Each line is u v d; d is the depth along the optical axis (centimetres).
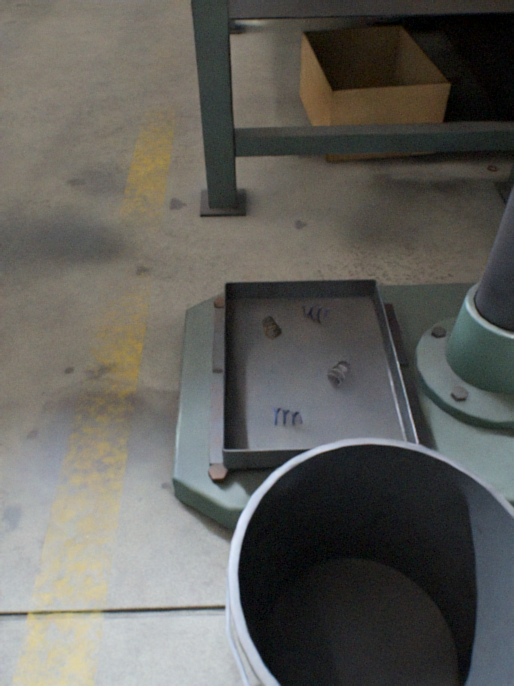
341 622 56.1
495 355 63.2
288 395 68.3
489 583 48.2
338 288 78.6
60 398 76.5
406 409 63.9
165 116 130.5
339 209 105.0
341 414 66.4
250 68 147.8
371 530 56.7
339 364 70.8
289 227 101.5
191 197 108.3
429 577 56.4
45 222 103.5
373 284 78.1
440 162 115.6
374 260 95.0
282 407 67.1
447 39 159.4
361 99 107.9
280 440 64.1
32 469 69.3
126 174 114.0
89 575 60.6
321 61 131.3
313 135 96.0
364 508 54.7
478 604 50.1
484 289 61.8
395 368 68.3
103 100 136.5
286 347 73.5
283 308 78.4
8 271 94.4
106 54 155.3
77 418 74.2
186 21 171.5
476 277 91.8
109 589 59.6
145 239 99.7
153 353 81.7
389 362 71.1
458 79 141.1
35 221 103.7
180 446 65.3
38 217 104.5
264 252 96.8
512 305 59.4
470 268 93.4
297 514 52.0
